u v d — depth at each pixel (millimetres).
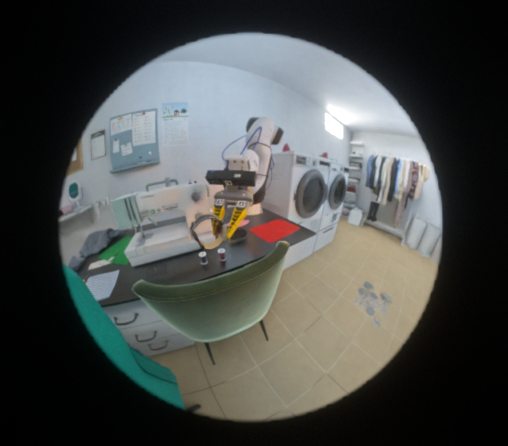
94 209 687
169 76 579
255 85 975
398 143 1374
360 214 2268
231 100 961
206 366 540
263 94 1063
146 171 872
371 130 1724
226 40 389
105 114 439
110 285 304
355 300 904
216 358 599
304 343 673
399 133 1219
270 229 736
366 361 411
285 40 375
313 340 681
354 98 959
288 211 1044
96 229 742
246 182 274
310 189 1372
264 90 1043
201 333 336
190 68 620
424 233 1193
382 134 1615
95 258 417
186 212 505
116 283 322
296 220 1139
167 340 516
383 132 1550
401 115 717
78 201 555
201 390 387
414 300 628
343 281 1146
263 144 459
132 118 608
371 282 1050
